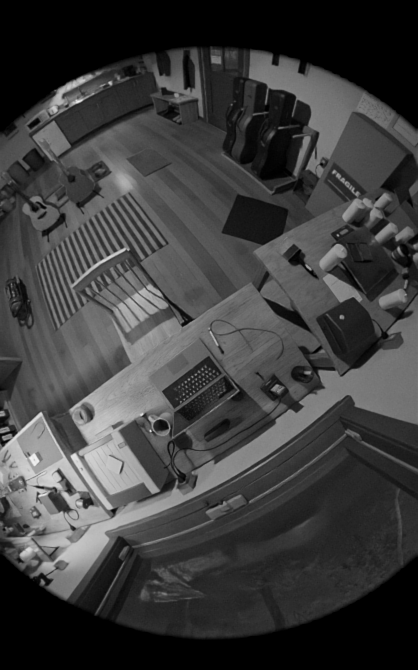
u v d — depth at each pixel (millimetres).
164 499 771
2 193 1910
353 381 729
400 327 761
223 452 953
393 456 335
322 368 1135
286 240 883
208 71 1056
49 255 1925
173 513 570
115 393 983
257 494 567
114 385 988
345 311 739
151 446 947
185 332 999
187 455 936
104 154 2108
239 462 760
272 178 1855
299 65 443
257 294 1003
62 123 1589
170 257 1832
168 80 1511
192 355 970
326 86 560
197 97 1653
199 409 802
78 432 1040
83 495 767
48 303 1852
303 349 1486
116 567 409
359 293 870
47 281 1884
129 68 1145
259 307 995
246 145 1607
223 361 976
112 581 337
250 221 1831
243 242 1817
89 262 1872
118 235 1887
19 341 1837
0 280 1966
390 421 374
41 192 2115
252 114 1198
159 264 1830
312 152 1357
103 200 1972
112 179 2011
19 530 720
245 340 982
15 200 2163
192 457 933
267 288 1547
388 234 783
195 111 1908
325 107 793
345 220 908
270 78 805
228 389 795
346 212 867
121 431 792
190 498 679
